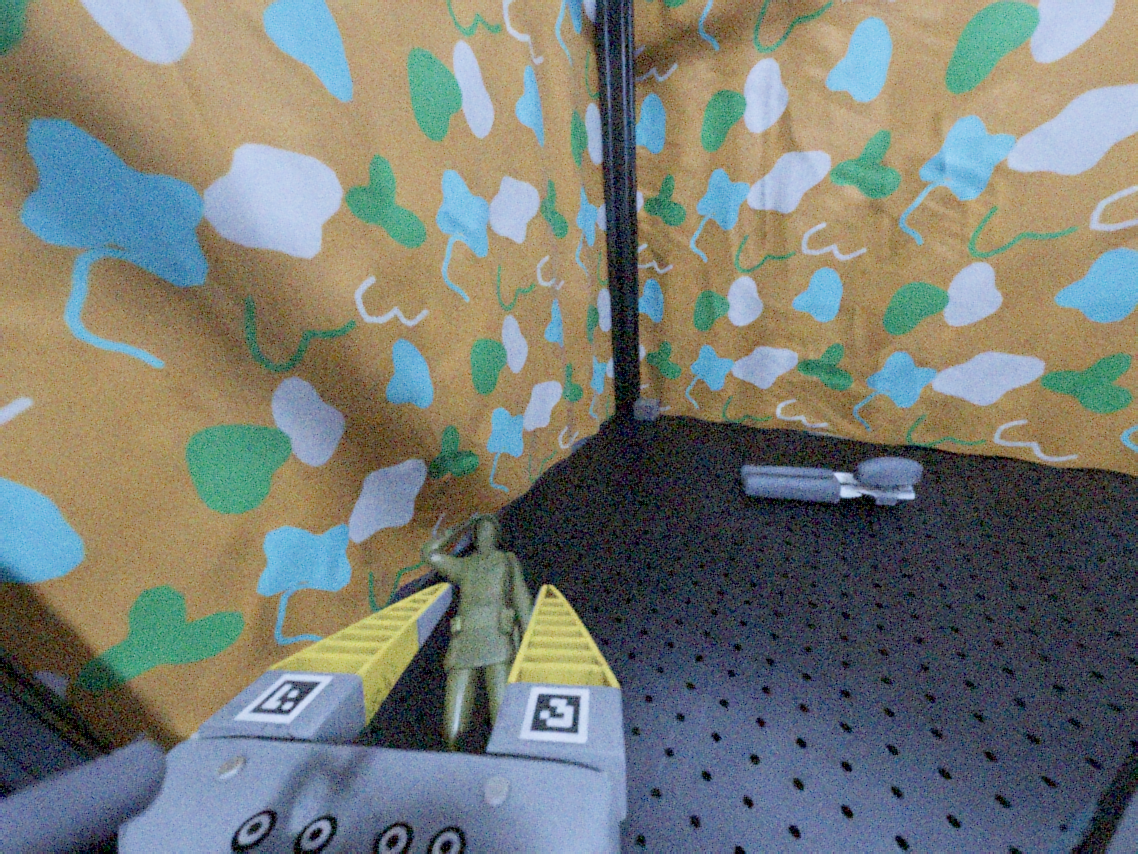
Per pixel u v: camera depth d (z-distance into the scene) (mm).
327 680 124
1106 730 245
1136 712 251
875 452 561
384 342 351
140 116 208
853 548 402
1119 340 420
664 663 314
